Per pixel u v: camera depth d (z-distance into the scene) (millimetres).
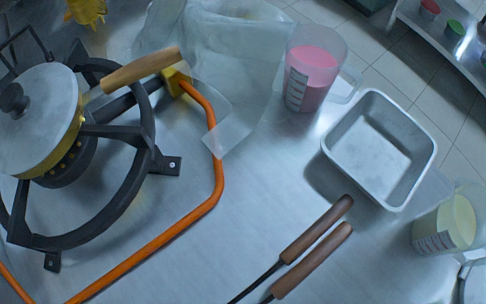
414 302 338
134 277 366
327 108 480
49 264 360
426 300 337
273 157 443
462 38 1247
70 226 395
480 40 1259
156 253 382
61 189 420
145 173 373
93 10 519
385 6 1608
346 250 380
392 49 1435
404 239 382
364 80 1333
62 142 303
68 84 322
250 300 355
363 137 455
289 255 360
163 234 375
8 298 292
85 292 336
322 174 430
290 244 375
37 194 415
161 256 380
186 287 362
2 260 340
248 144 452
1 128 287
